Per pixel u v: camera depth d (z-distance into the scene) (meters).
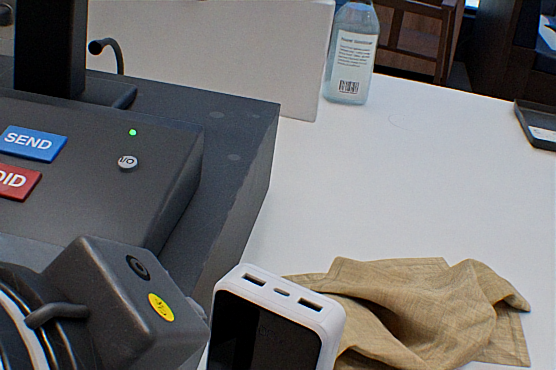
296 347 0.331
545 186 0.838
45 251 0.175
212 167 0.541
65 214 0.398
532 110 1.081
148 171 0.436
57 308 0.132
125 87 0.629
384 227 0.699
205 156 0.556
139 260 0.166
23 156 0.433
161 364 0.156
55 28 0.553
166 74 0.921
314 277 0.598
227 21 0.871
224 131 0.603
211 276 0.462
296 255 0.634
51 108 0.480
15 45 0.566
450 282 0.572
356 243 0.665
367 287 0.540
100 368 0.138
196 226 0.464
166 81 0.926
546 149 0.944
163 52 0.907
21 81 0.578
